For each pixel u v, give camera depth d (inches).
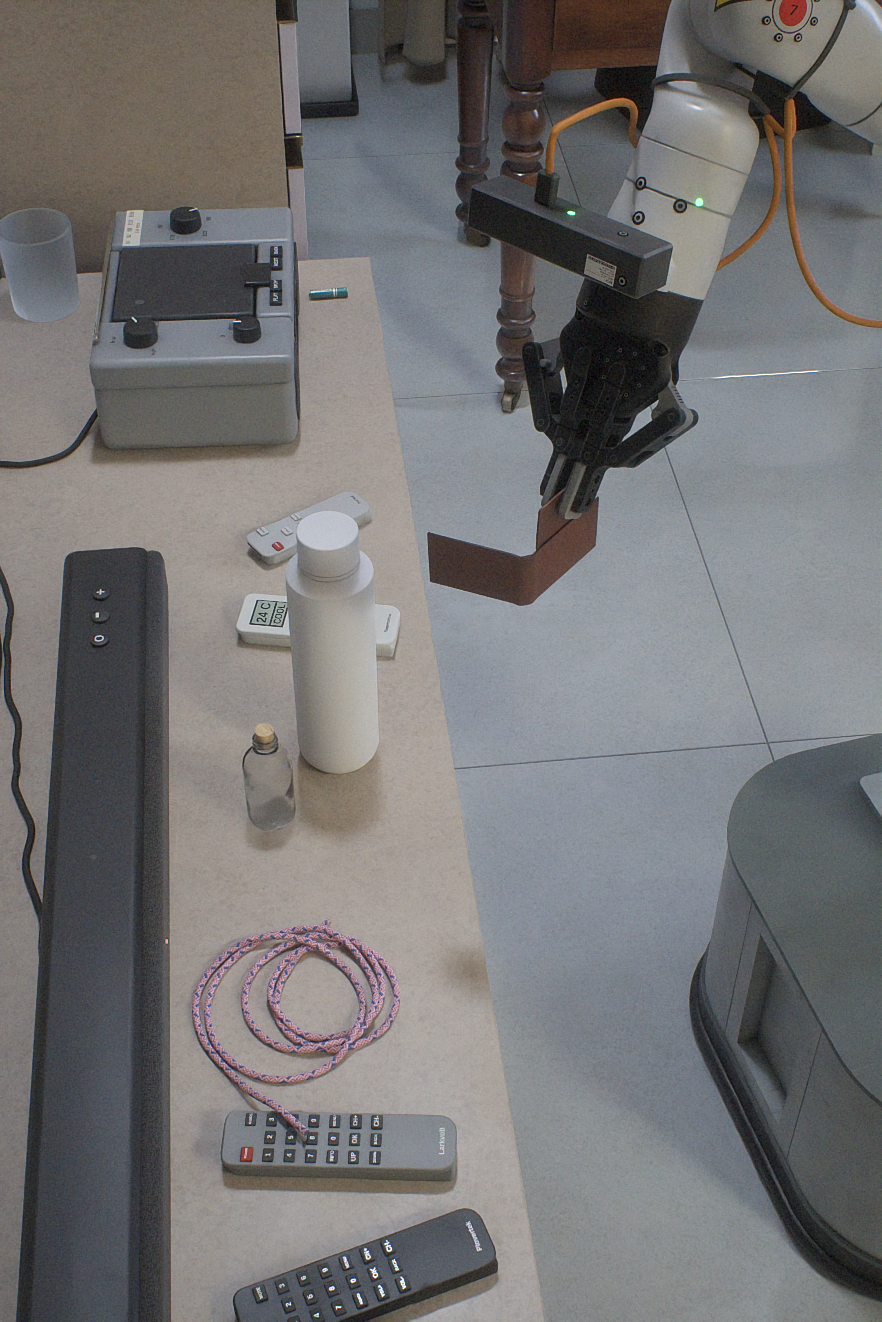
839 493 100.68
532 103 92.69
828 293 116.34
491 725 87.03
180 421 68.18
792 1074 64.22
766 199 125.49
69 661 57.05
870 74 40.27
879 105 40.98
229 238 72.82
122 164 76.55
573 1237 67.07
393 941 51.99
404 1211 45.63
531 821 82.43
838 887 64.61
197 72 74.03
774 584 94.86
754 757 85.48
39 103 74.19
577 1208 67.95
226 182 77.72
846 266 118.84
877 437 104.64
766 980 66.93
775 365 110.16
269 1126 46.62
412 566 64.49
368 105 136.07
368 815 55.61
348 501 66.23
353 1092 48.22
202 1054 49.11
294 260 73.67
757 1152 68.76
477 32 108.91
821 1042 60.86
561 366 44.14
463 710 87.79
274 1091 48.24
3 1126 47.43
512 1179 46.30
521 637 91.73
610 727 86.95
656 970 76.20
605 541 97.49
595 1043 73.46
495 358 110.65
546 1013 74.55
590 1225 67.43
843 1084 59.88
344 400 72.15
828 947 62.61
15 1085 48.36
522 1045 73.38
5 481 68.14
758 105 40.97
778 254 119.96
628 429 43.70
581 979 75.84
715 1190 68.52
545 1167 69.24
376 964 51.10
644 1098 71.53
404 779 56.74
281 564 64.55
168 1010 48.97
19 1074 48.62
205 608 62.77
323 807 55.85
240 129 76.05
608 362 42.74
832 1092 60.86
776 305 115.25
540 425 43.92
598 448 43.09
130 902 49.81
